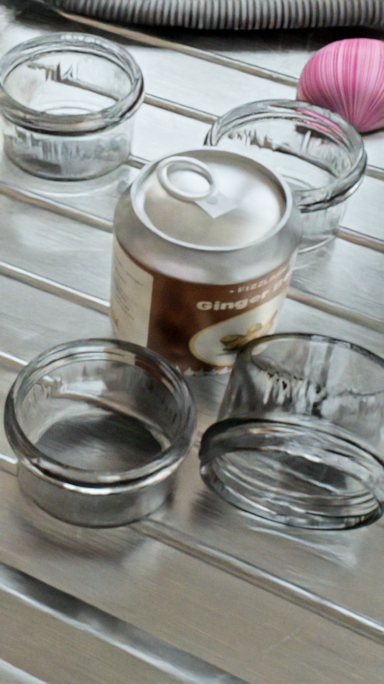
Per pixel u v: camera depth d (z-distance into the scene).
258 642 0.506
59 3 0.734
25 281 0.617
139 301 0.533
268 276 0.509
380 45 0.687
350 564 0.526
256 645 0.505
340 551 0.529
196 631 0.508
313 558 0.527
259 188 0.517
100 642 0.500
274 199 0.513
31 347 0.593
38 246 0.632
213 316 0.523
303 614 0.513
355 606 0.515
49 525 0.536
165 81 0.709
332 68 0.679
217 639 0.506
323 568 0.524
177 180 0.520
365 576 0.522
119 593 0.518
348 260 0.626
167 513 0.539
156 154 0.673
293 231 0.512
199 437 0.559
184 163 0.526
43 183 0.660
